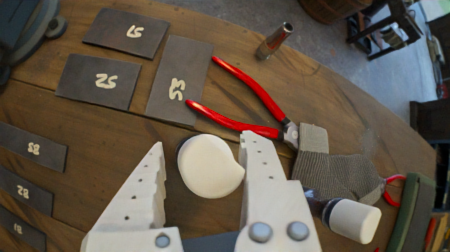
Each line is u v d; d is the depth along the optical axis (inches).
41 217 7.10
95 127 8.25
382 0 45.37
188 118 8.99
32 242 6.54
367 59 60.07
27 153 6.95
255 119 10.07
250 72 10.15
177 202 8.99
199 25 9.65
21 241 6.45
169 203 8.90
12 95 6.90
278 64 10.59
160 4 9.20
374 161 12.29
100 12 8.09
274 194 2.20
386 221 12.77
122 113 8.60
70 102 7.95
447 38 75.40
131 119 8.69
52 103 7.68
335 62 55.18
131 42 8.49
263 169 3.19
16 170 6.85
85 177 8.00
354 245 11.63
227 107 9.76
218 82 9.72
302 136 9.89
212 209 9.35
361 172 11.55
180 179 9.08
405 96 67.29
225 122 9.04
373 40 52.08
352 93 11.96
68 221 7.56
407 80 69.42
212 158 3.10
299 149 9.86
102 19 8.13
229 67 9.39
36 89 7.40
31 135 7.07
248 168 3.22
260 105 10.17
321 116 11.10
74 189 7.80
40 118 7.46
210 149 3.10
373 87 59.80
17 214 6.60
